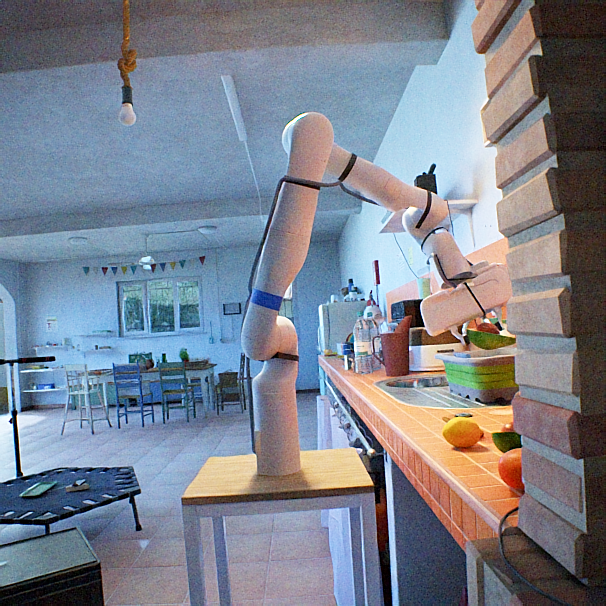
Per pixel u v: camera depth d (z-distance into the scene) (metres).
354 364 2.524
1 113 3.320
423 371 2.307
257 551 2.475
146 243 7.645
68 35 2.462
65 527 2.918
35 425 7.115
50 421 7.451
